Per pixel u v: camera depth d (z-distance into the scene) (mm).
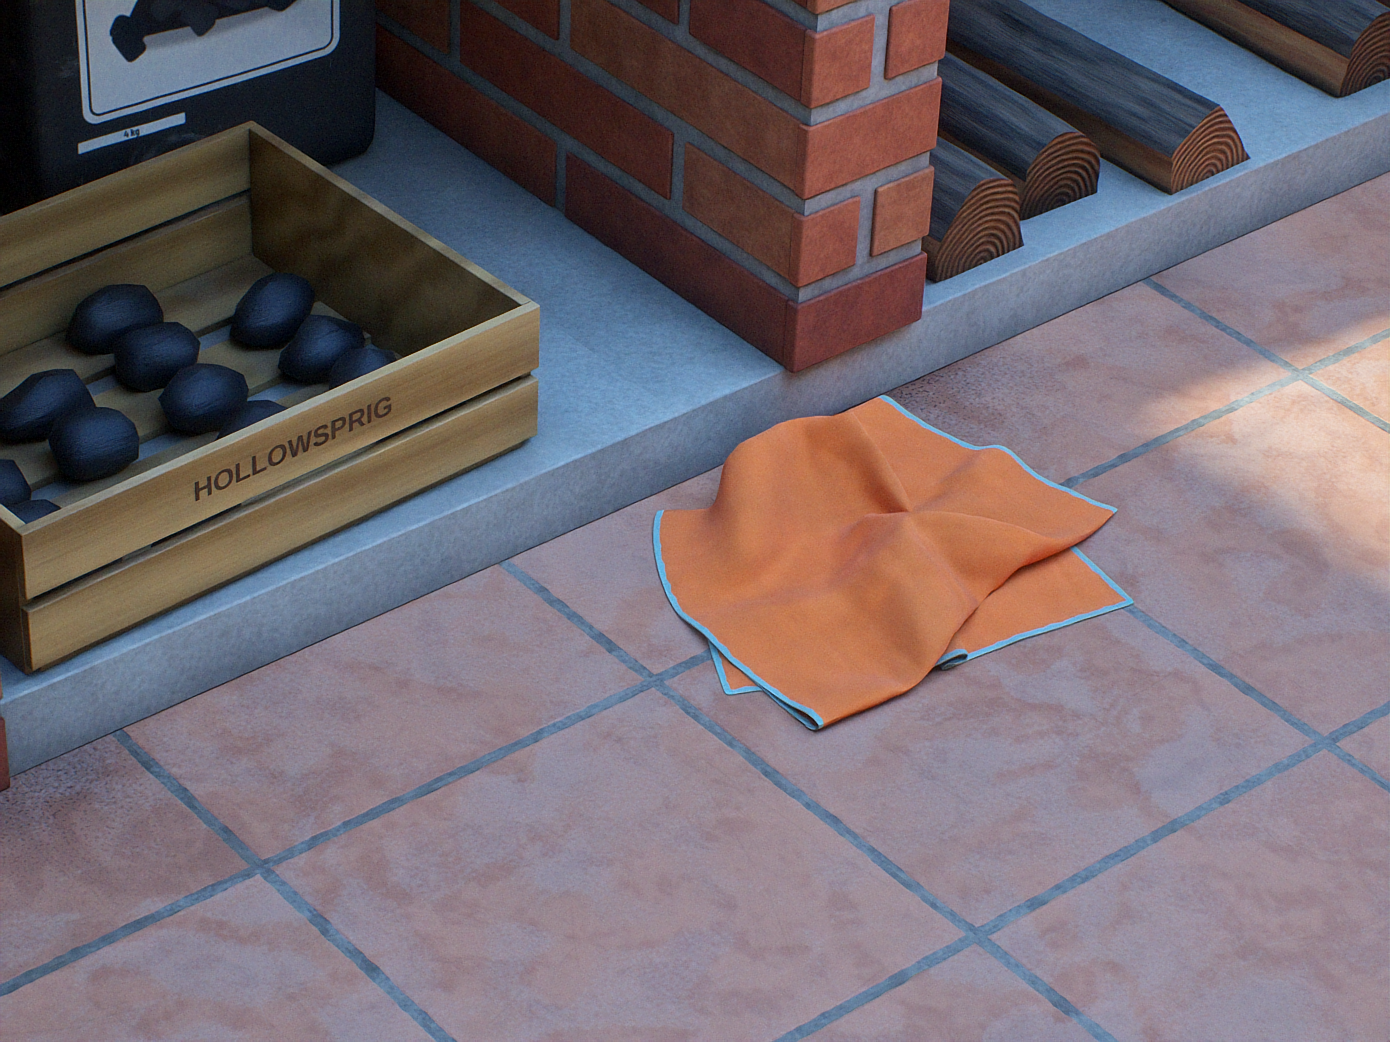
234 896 2182
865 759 2308
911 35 2455
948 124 2755
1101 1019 2126
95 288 2544
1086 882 2222
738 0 2445
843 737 2325
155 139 2632
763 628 2397
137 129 2618
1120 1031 2118
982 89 2752
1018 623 2425
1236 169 2798
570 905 2187
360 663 2366
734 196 2529
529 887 2199
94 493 2391
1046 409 2633
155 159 2534
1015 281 2676
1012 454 2567
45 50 2538
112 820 2233
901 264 2566
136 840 2219
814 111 2434
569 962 2147
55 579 2214
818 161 2457
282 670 2357
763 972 2147
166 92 2617
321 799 2257
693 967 2148
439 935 2162
